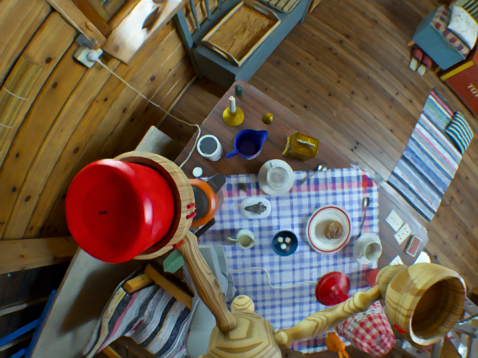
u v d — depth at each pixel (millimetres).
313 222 854
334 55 1573
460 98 1507
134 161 166
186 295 955
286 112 897
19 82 458
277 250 852
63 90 694
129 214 123
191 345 412
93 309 1259
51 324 881
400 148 1572
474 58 1133
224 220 877
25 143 665
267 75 1592
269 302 879
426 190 1566
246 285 880
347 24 1561
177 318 1148
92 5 591
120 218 124
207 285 233
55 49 553
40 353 909
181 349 1111
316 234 862
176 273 888
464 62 1241
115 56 705
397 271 226
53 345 1005
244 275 880
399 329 168
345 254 867
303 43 1578
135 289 867
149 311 1128
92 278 1033
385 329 489
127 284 836
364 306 228
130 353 1670
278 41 1436
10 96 457
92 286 1080
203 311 454
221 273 505
